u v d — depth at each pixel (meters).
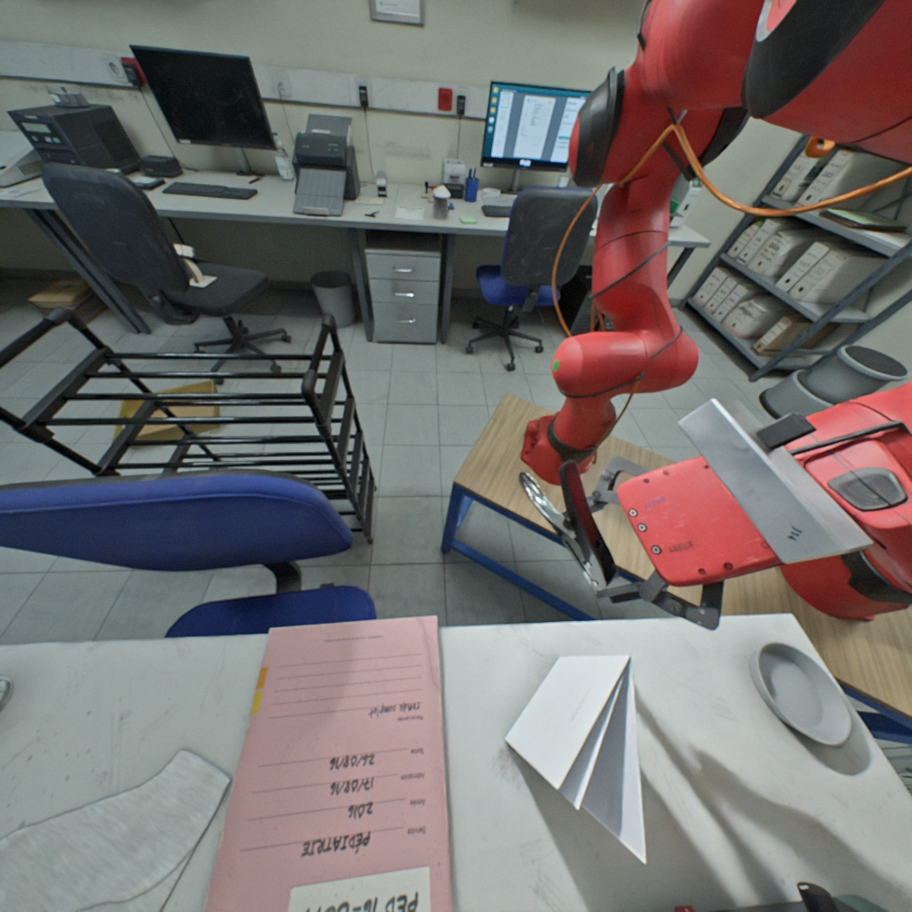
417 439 1.578
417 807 0.323
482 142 1.775
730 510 0.230
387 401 1.736
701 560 0.238
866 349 1.625
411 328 1.969
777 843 0.332
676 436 1.709
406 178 1.894
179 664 0.393
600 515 0.710
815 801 0.354
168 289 1.268
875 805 0.355
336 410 1.666
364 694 0.377
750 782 0.360
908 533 0.144
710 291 2.375
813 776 0.367
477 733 0.371
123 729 0.354
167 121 1.541
